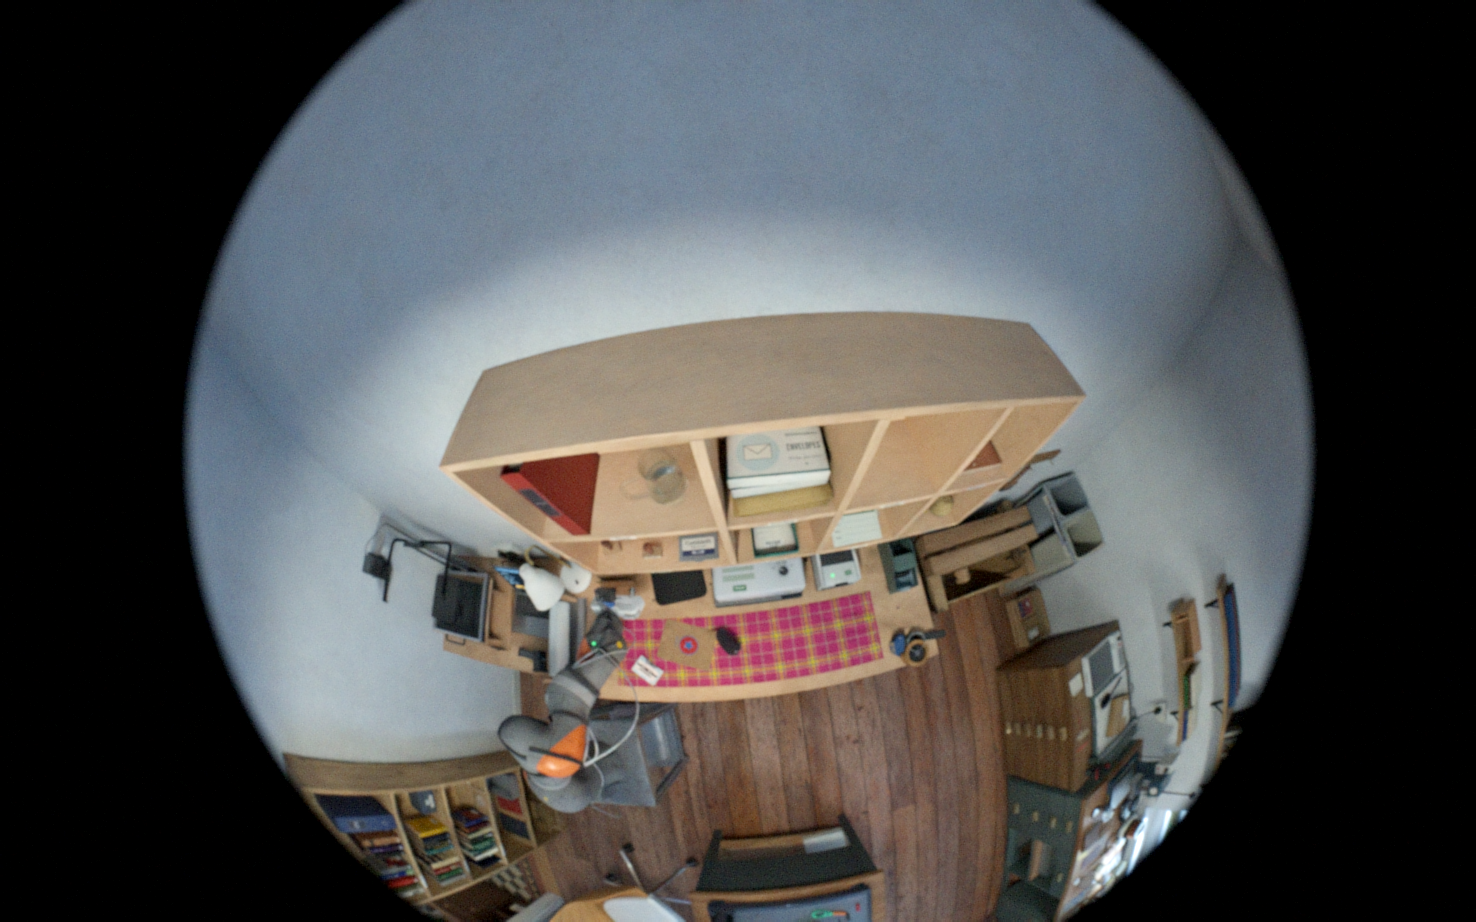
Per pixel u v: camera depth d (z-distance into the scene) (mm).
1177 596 499
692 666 1024
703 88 207
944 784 1093
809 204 349
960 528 1362
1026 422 568
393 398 454
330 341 263
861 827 1003
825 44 157
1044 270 403
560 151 235
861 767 1289
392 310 306
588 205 307
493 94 132
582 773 667
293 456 362
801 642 1067
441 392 490
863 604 1132
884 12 101
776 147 280
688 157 282
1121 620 880
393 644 719
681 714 1557
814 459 600
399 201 177
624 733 955
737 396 396
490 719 1143
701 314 482
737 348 449
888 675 1635
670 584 1207
